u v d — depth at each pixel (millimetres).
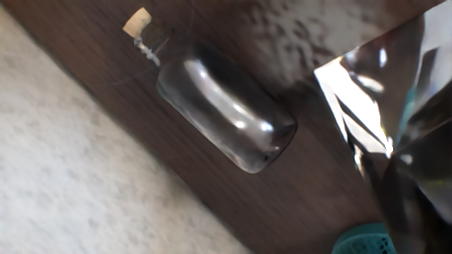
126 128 393
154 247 369
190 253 385
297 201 344
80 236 338
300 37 270
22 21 348
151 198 383
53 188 340
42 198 333
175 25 298
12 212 317
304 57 277
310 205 342
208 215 408
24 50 365
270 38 278
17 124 341
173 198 395
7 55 355
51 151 349
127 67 333
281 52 281
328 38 263
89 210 349
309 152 315
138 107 351
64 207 339
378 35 252
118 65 335
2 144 330
